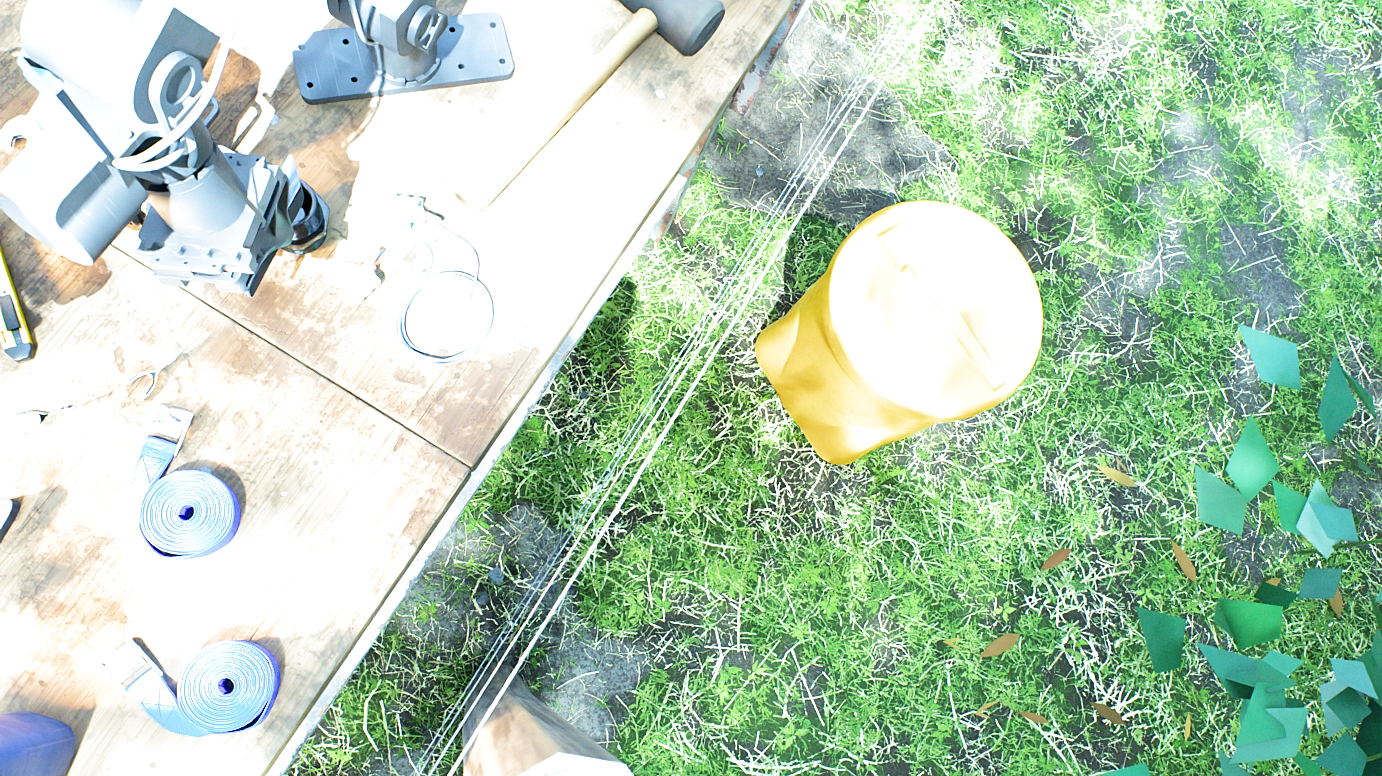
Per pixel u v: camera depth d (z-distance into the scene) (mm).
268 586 831
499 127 966
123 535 817
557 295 939
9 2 896
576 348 1813
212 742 796
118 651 795
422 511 870
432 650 1646
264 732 806
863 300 1510
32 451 817
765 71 1829
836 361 1571
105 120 571
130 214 601
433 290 916
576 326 1525
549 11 1005
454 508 1427
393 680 1624
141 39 526
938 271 1548
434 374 899
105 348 847
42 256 853
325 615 835
